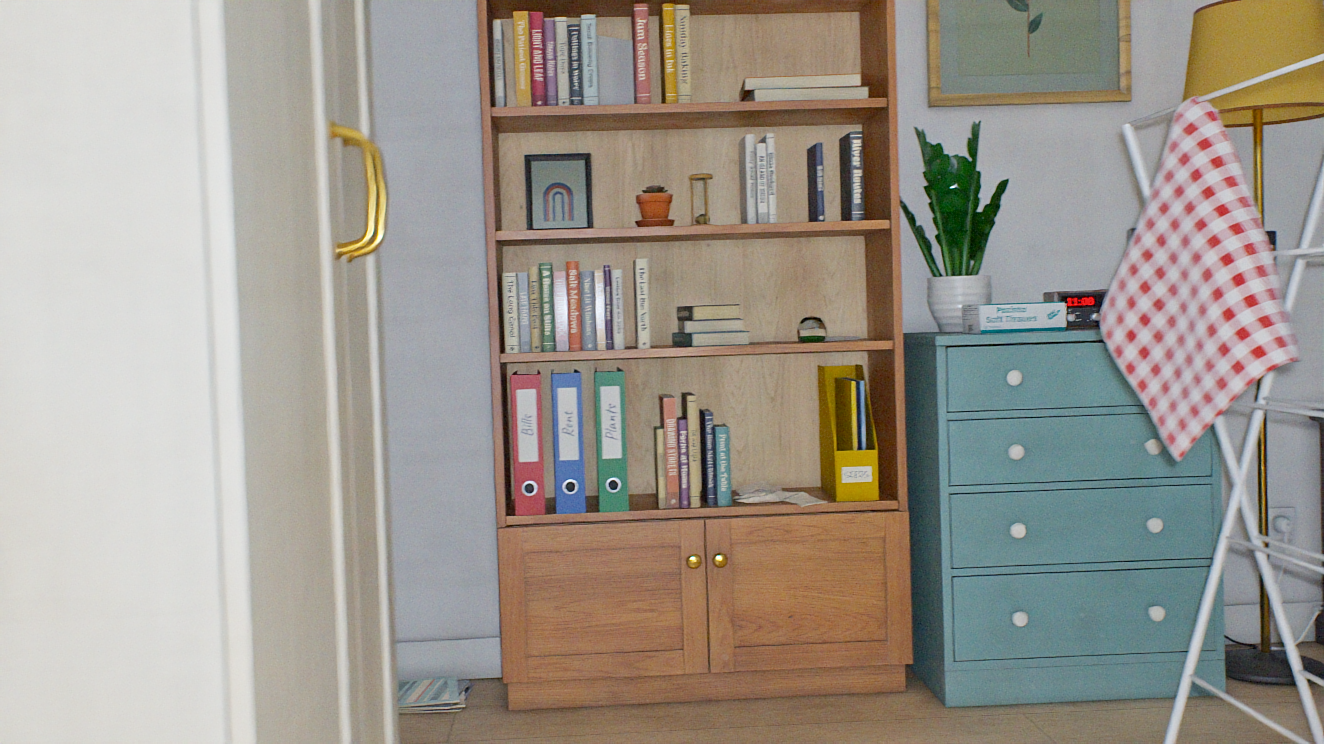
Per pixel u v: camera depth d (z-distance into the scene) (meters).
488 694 3.098
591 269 3.198
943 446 2.864
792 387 3.237
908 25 3.241
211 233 0.981
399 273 3.192
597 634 2.935
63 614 0.983
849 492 2.986
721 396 3.228
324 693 1.303
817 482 3.250
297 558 1.201
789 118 3.077
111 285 0.976
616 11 3.118
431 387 3.207
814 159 2.988
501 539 2.907
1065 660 2.897
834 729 2.761
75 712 0.986
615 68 3.071
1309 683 2.996
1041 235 3.280
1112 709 2.843
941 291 3.056
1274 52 2.899
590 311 2.948
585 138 3.185
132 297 0.977
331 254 1.374
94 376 0.978
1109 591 2.895
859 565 2.964
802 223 2.948
